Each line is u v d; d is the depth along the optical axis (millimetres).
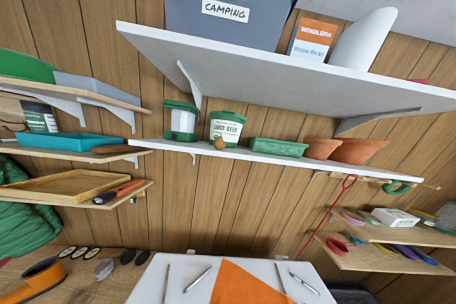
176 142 283
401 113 313
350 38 273
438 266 552
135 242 666
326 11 327
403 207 624
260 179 534
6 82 216
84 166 486
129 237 650
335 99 286
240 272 446
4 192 308
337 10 321
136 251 683
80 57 355
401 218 497
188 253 502
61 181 410
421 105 255
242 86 288
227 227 642
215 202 576
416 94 217
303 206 601
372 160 514
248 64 200
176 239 667
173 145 230
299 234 680
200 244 688
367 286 860
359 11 316
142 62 364
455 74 400
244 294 385
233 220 624
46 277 462
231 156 241
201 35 308
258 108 422
